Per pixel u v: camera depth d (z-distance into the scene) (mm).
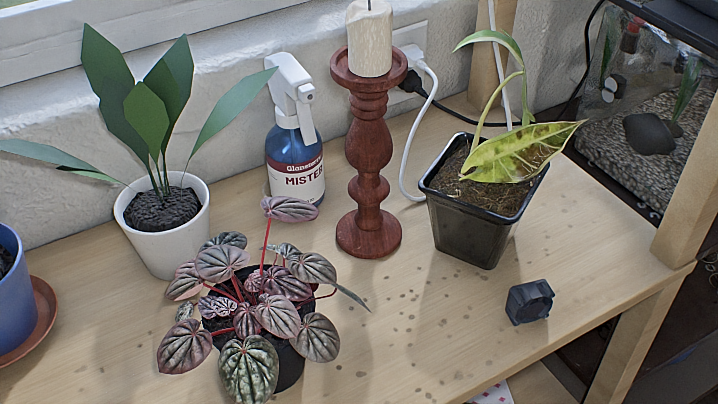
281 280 571
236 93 646
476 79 924
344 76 599
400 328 681
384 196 713
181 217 685
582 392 1463
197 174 827
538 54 1026
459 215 687
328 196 822
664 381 1481
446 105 955
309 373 645
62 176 732
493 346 665
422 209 804
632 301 713
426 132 911
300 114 694
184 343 543
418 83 880
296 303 607
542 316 684
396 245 756
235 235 616
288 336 530
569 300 705
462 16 896
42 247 765
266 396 518
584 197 817
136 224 685
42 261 750
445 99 966
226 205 812
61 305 706
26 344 665
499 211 667
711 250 901
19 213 733
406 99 929
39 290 712
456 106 953
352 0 867
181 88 680
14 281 616
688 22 786
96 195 770
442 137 903
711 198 663
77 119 704
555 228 780
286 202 581
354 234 754
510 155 689
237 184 839
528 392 1074
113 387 636
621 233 773
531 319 686
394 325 684
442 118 933
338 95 867
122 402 624
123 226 668
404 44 866
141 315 696
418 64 849
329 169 858
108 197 780
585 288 716
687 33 777
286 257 596
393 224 770
